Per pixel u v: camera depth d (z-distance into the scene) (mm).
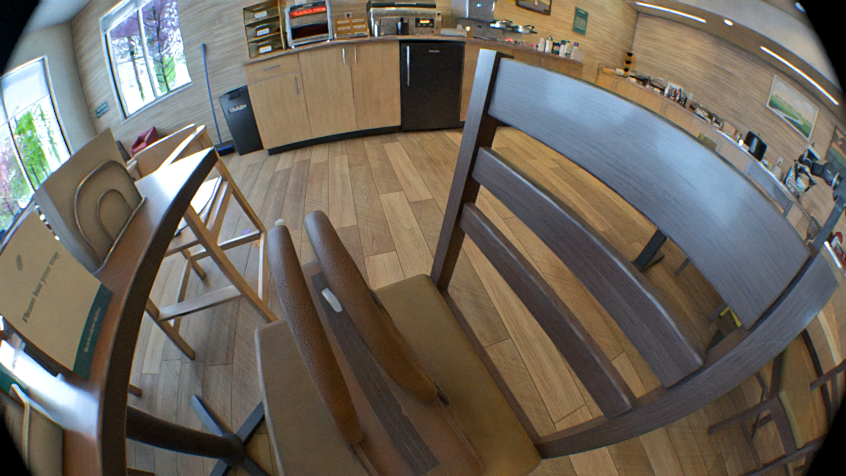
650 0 1316
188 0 958
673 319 135
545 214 253
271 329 412
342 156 1910
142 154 506
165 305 882
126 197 187
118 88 1106
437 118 2175
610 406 190
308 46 1406
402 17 1503
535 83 216
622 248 1215
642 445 497
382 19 1537
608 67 2716
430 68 1818
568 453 235
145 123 1564
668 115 1949
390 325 229
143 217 196
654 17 1718
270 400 319
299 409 317
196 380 668
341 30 1566
